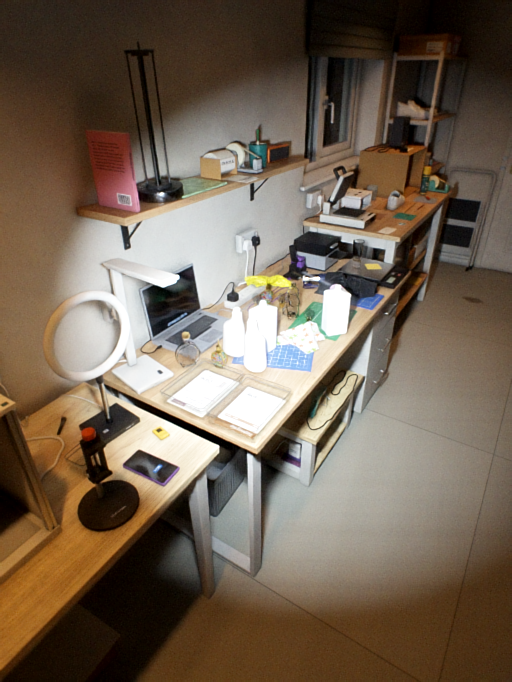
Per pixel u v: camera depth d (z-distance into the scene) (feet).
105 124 4.660
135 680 4.734
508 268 14.089
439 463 7.326
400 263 13.016
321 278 7.434
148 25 4.777
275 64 6.906
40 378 4.829
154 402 4.910
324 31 7.684
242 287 7.482
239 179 5.792
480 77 12.347
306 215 9.248
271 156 6.764
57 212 4.469
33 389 4.792
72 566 3.275
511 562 5.849
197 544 4.954
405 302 10.571
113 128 4.756
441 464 7.307
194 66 5.495
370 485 6.944
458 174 13.682
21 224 4.190
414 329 11.114
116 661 4.887
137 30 4.680
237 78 6.238
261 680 4.729
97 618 4.776
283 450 7.322
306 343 5.884
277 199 8.070
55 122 4.202
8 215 4.065
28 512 3.585
